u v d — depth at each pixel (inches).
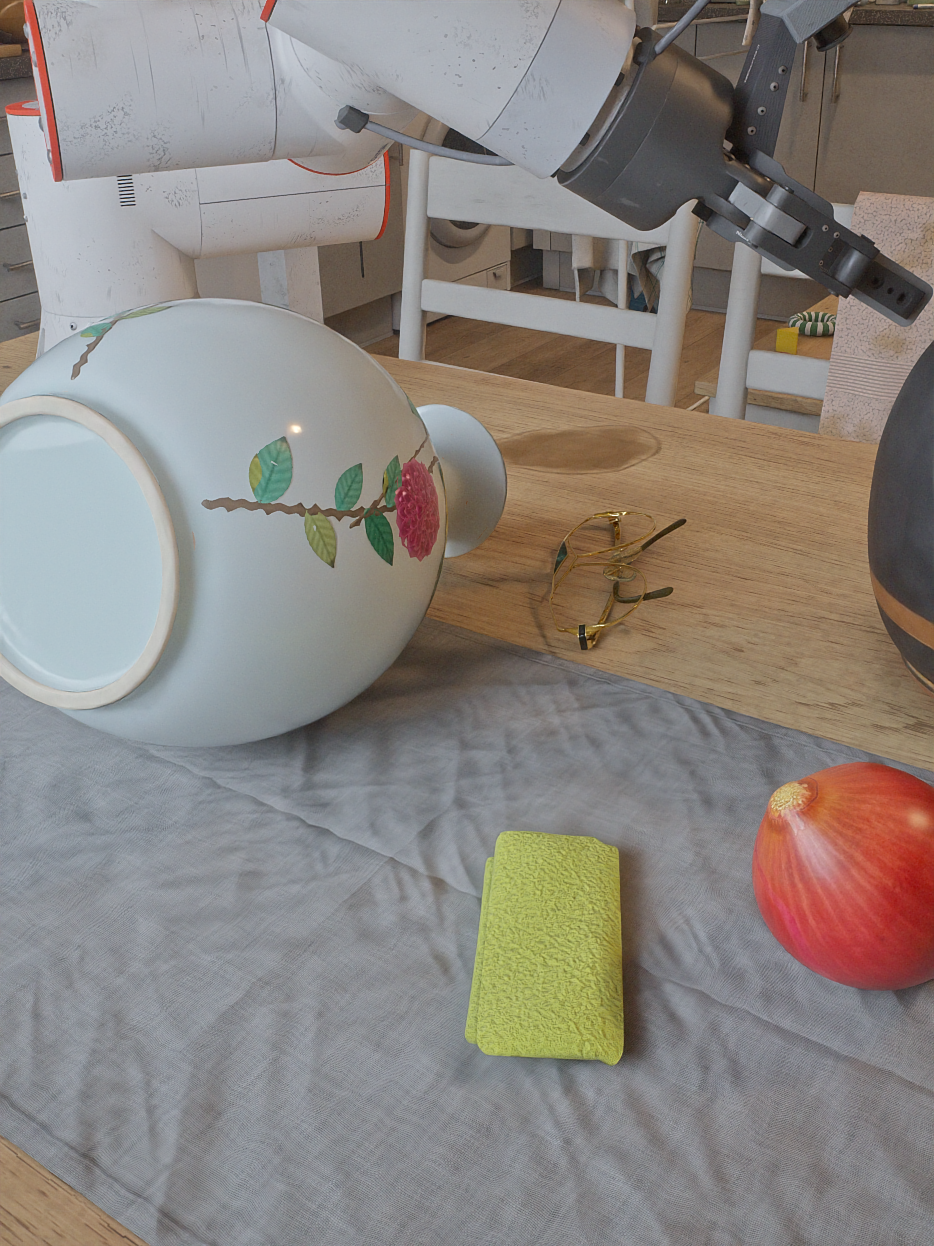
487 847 18.35
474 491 25.95
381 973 16.14
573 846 17.46
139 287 33.73
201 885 17.77
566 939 15.81
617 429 34.00
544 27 18.71
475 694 22.13
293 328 18.24
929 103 127.99
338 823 18.93
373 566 17.71
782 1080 14.39
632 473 31.21
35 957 16.54
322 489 16.88
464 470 25.79
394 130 21.35
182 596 15.95
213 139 21.85
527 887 16.67
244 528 16.18
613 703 21.73
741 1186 13.14
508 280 163.79
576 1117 14.03
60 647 17.29
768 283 149.36
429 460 19.31
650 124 19.57
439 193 52.07
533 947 15.75
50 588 17.16
